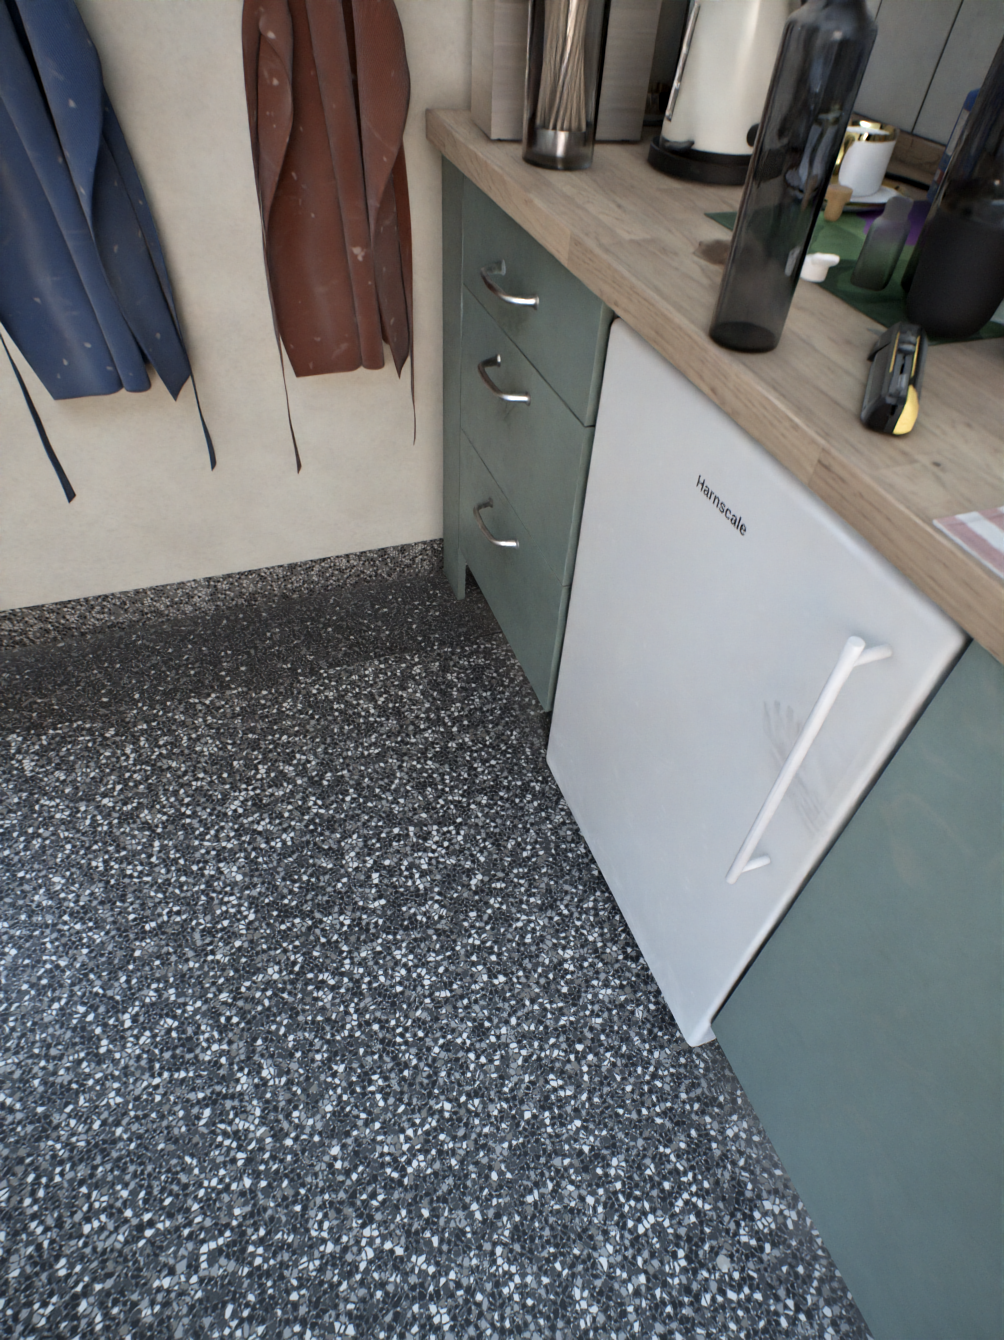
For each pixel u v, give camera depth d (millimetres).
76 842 1304
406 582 1828
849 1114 758
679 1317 929
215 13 1049
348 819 1371
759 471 674
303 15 1018
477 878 1308
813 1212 867
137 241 1134
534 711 1576
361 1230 964
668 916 1062
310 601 1760
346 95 1051
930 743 559
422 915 1256
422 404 1541
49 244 1074
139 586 1600
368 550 1742
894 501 511
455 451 1543
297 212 1184
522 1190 1004
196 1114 1039
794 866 754
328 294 1245
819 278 783
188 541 1568
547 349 1030
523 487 1228
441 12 1129
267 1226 962
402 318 1350
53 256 1084
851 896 682
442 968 1198
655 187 990
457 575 1743
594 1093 1089
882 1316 787
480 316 1241
